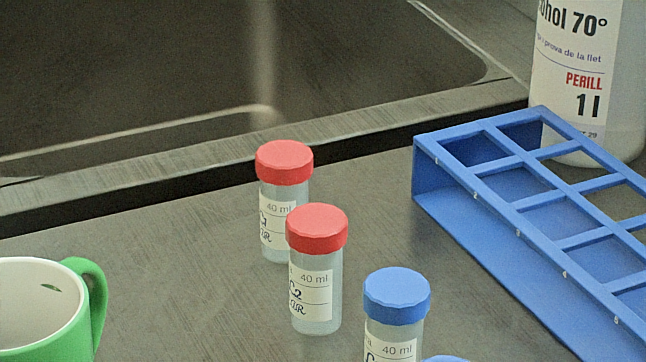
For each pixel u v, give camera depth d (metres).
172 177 0.884
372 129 0.942
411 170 0.890
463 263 0.792
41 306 0.642
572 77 0.857
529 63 1.039
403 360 0.655
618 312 0.668
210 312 0.748
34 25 1.360
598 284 0.689
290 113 1.482
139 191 0.878
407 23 1.165
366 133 0.939
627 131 0.878
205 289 0.767
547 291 0.761
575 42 0.843
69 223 0.866
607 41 0.835
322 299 0.713
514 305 0.755
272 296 0.762
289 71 1.460
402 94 1.202
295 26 1.418
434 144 0.822
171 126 1.482
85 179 0.877
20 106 1.397
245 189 0.867
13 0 1.338
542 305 0.749
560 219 0.829
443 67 1.117
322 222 0.699
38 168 1.398
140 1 1.400
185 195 0.896
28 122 1.409
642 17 0.831
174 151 0.911
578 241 0.726
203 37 1.454
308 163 0.758
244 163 0.904
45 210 0.853
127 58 1.426
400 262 0.793
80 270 0.641
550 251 0.717
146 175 0.882
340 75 1.328
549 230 0.818
